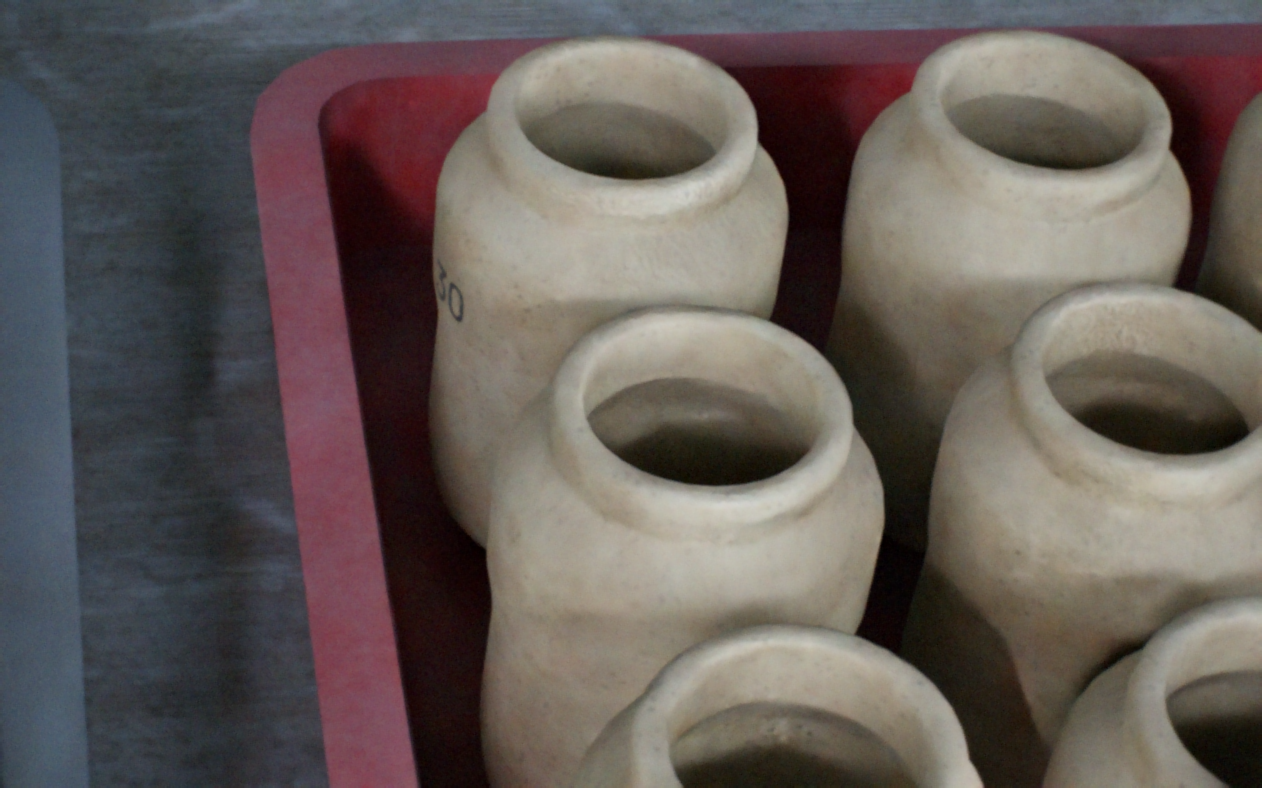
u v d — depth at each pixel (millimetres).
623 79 558
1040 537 490
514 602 490
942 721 435
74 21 717
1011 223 542
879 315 563
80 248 655
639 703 434
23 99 613
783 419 507
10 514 524
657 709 432
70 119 689
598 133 576
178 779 546
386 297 648
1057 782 455
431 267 657
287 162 605
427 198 650
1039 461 493
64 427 542
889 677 442
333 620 513
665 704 433
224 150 685
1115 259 545
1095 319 514
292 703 563
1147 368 528
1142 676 446
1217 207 589
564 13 739
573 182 522
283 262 582
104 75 702
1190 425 537
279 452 613
